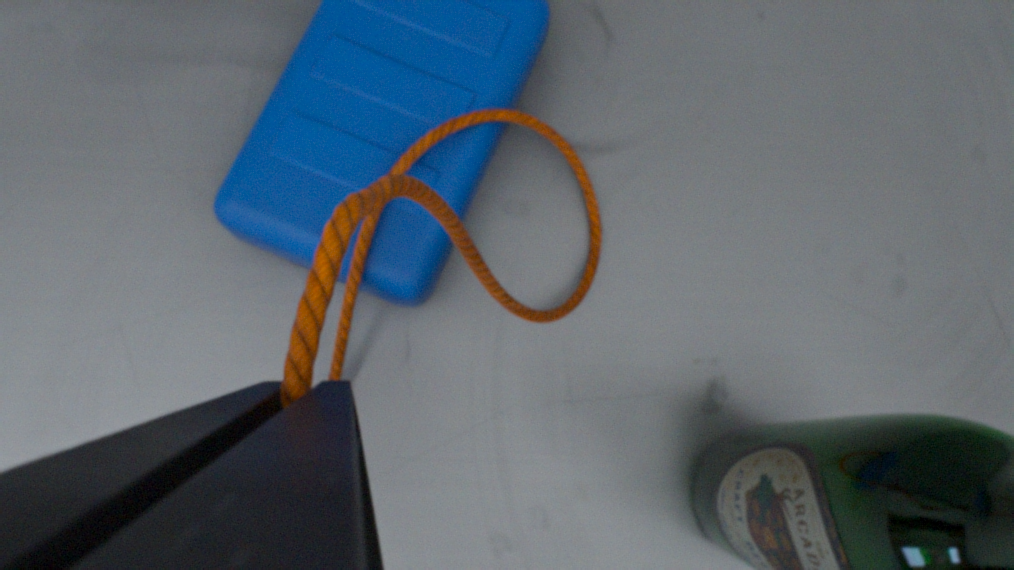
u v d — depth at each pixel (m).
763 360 0.306
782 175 0.327
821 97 0.337
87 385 0.282
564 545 0.283
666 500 0.290
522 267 0.307
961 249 0.326
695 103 0.331
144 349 0.287
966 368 0.313
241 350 0.290
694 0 0.343
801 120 0.334
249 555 0.053
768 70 0.338
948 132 0.339
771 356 0.307
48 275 0.290
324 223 0.269
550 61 0.330
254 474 0.072
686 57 0.336
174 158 0.305
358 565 0.051
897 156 0.334
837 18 0.348
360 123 0.279
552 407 0.295
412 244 0.270
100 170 0.301
